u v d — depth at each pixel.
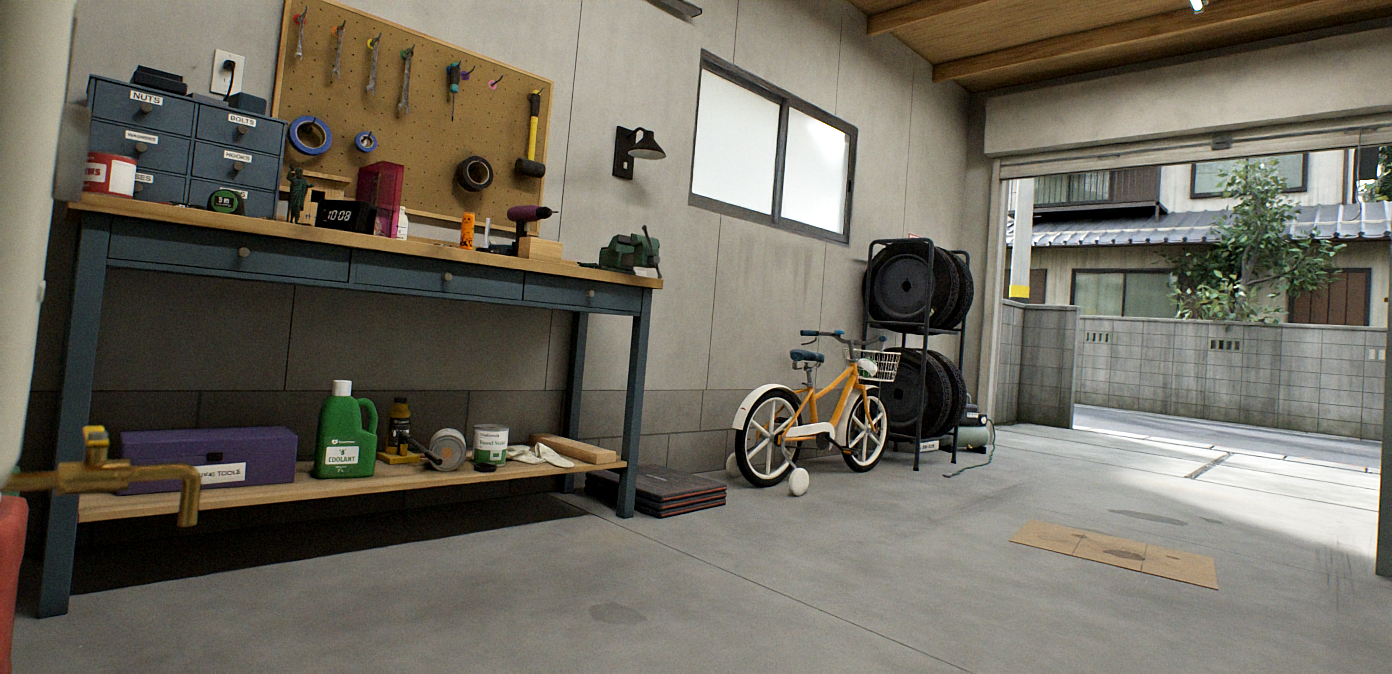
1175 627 1.718
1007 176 4.872
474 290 1.901
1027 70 4.661
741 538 2.201
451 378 2.299
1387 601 2.055
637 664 1.318
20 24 0.410
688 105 3.048
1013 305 6.747
